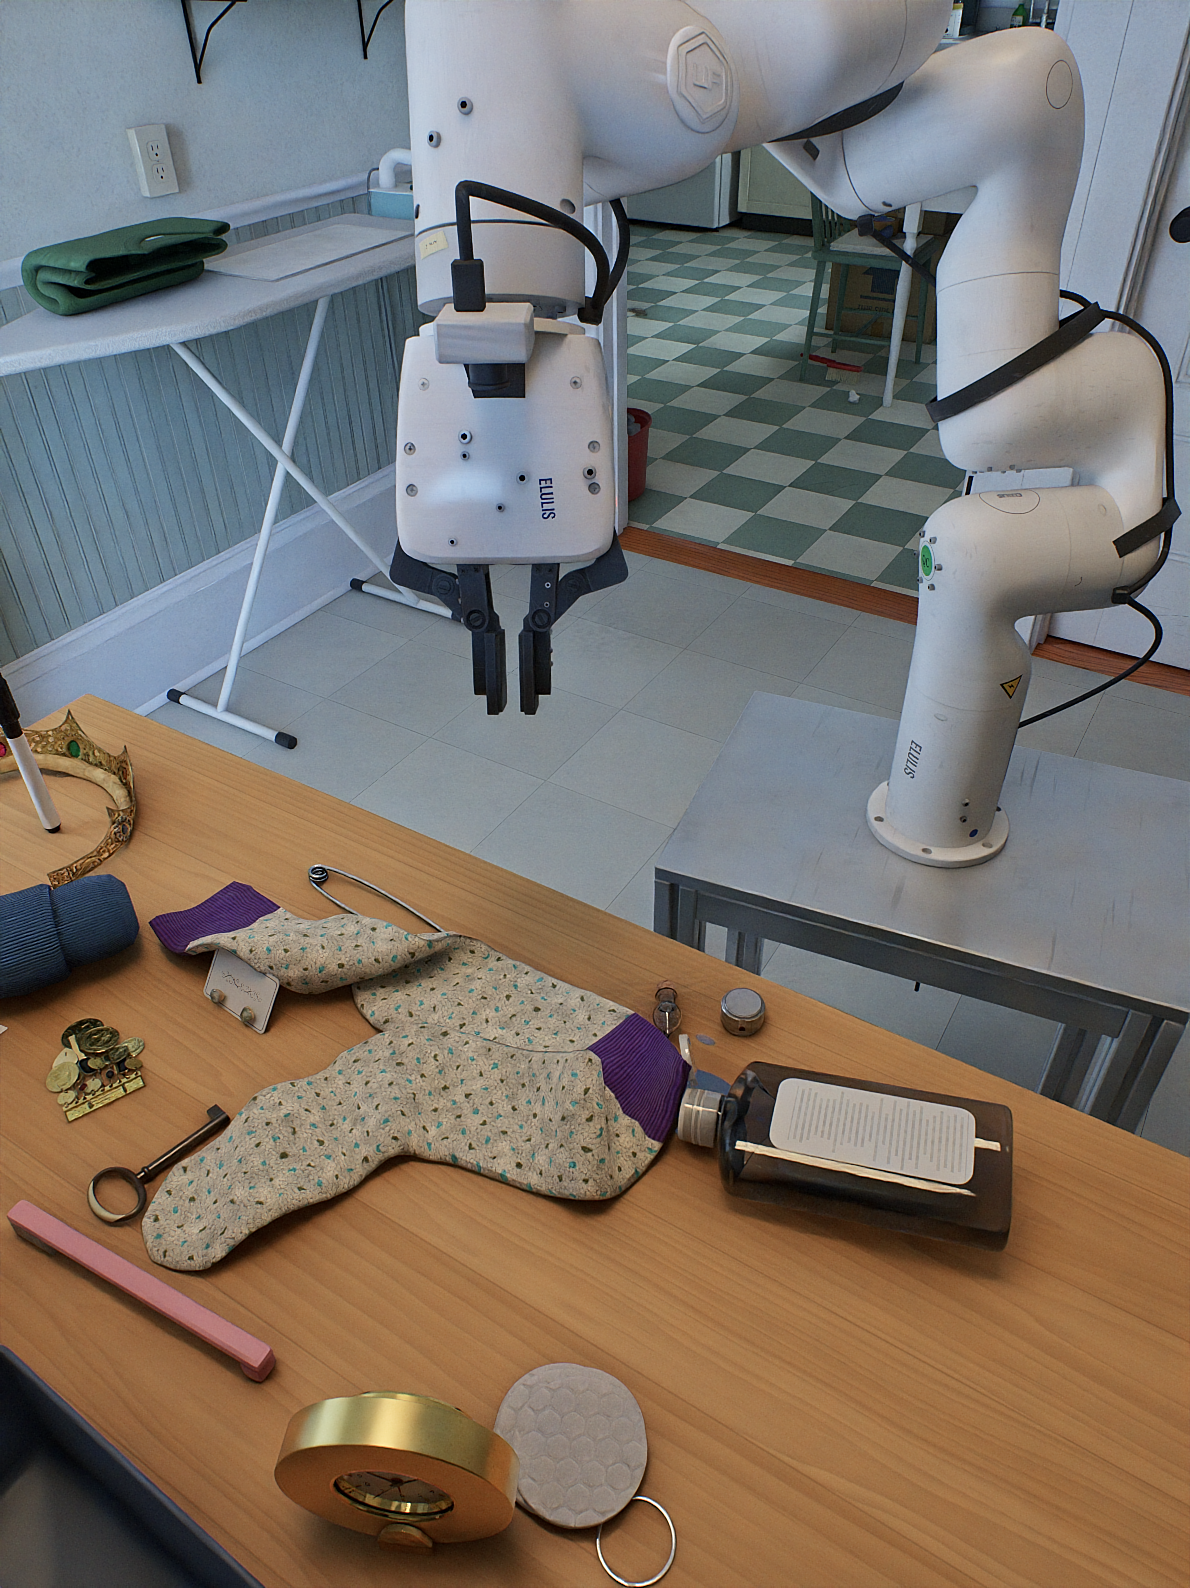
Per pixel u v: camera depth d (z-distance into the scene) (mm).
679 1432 473
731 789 1060
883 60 625
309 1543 443
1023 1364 493
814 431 3818
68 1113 604
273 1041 641
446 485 499
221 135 2251
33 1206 543
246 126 2294
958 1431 471
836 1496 453
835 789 1057
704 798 1050
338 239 2313
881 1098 554
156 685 2532
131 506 2342
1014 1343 500
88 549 2287
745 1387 487
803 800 1045
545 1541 442
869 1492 454
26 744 747
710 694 2546
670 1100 571
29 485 2133
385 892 729
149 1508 407
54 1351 504
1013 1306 513
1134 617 2573
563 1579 432
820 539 3163
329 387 2714
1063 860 974
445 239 465
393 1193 564
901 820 983
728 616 2826
